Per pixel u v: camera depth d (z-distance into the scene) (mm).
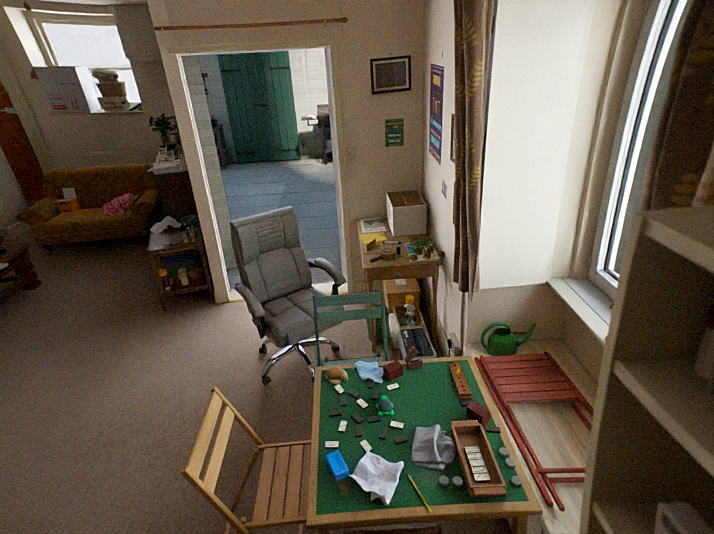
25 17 6396
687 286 637
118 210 5402
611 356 685
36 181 7215
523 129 2108
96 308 4246
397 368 2055
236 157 8879
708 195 721
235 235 3042
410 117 3584
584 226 2400
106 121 6624
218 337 3696
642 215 597
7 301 4487
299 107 8573
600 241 2336
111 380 3324
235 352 3503
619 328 663
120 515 2409
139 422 2939
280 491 1893
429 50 3176
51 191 5616
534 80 2026
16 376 3471
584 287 2442
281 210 3180
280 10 3253
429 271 3138
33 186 7243
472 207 2104
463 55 1921
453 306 2961
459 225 2305
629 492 794
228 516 1714
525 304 2619
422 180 3752
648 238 606
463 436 1762
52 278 4861
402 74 3449
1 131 6914
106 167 5670
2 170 5931
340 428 1823
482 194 2217
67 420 3020
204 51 3326
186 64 3994
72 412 3078
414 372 2102
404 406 1919
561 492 1858
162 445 2760
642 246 610
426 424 1828
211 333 3754
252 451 2665
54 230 5207
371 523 1511
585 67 2111
